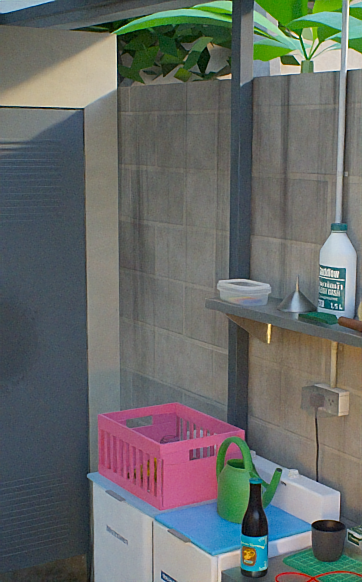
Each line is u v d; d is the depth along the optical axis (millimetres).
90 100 3852
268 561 2701
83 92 3831
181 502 2996
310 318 2747
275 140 3100
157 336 3834
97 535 3254
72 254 3918
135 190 3863
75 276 3941
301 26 6493
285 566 2670
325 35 7374
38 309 3878
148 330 3888
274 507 2998
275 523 2873
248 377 3351
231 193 3221
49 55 3731
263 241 3204
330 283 2791
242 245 3231
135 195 3867
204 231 3486
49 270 3876
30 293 3848
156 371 3867
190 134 3499
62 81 3776
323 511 2865
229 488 2859
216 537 2767
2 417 3870
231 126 3183
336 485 3019
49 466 4018
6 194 3725
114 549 3160
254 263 3257
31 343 3885
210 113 3382
